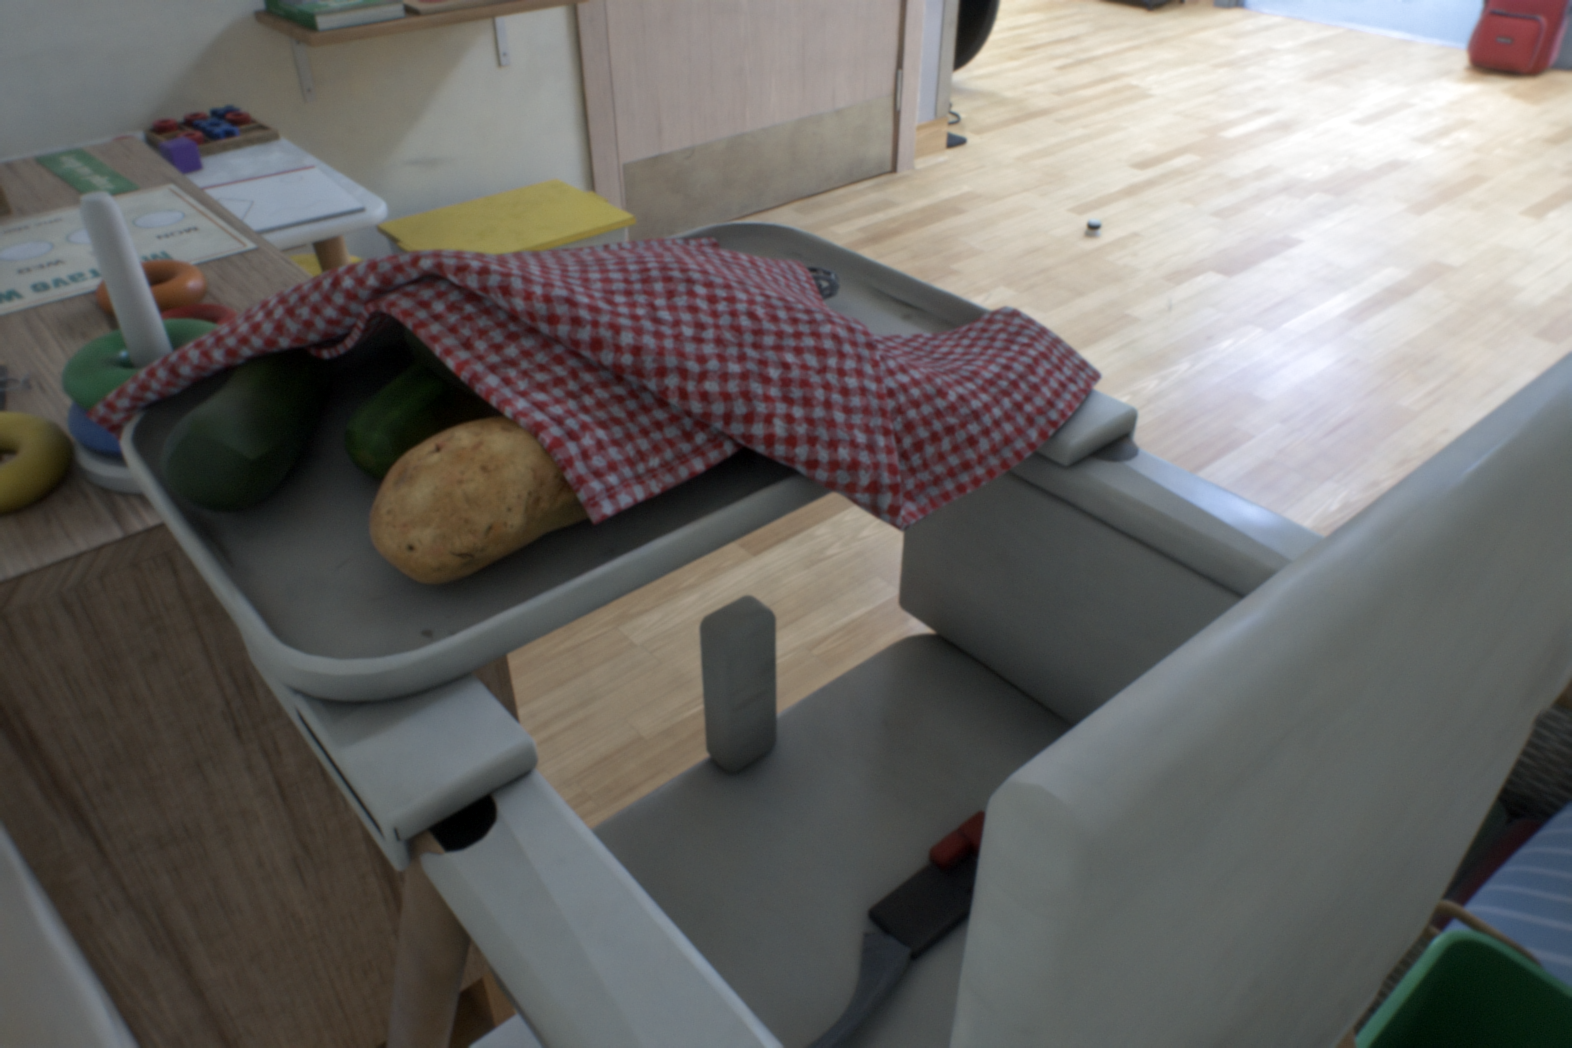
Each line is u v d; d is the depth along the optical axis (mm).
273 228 1469
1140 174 3065
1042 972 176
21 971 476
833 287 666
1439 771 335
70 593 621
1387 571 211
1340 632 199
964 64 3746
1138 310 2376
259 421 479
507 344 485
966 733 639
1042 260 2592
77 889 706
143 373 540
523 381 474
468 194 2303
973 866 558
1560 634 376
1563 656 408
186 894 762
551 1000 335
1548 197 2911
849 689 668
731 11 2517
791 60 2686
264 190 1578
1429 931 939
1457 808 404
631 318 495
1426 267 2553
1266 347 2238
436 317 483
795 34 2660
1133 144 3274
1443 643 253
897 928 528
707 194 2700
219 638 693
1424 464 242
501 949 350
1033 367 582
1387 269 2544
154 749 697
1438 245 2656
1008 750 628
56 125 1795
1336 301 2409
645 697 1453
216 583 446
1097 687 611
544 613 437
